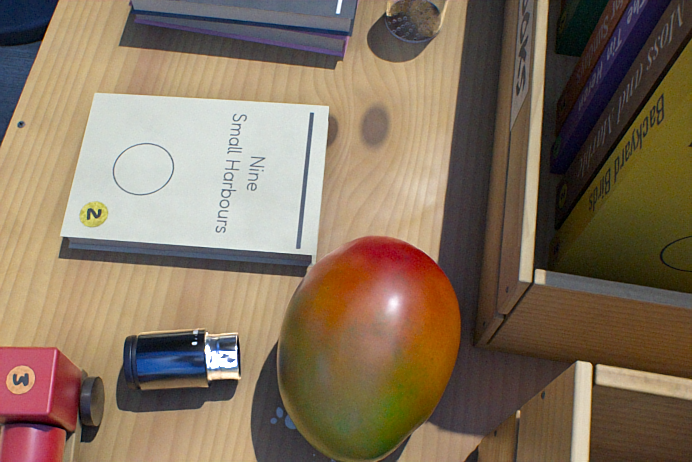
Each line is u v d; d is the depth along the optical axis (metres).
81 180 0.541
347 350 0.405
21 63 1.544
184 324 0.517
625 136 0.388
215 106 0.561
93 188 0.538
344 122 0.575
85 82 0.600
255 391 0.497
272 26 0.588
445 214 0.541
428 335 0.413
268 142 0.547
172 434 0.488
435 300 0.422
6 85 1.523
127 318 0.520
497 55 0.594
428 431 0.482
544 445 0.323
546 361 0.496
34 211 0.556
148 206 0.531
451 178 0.552
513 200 0.437
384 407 0.404
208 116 0.558
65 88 0.598
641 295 0.382
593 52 0.477
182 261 0.535
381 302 0.411
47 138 0.581
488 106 0.575
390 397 0.404
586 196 0.444
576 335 0.443
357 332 0.407
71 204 0.534
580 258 0.472
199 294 0.525
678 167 0.363
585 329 0.432
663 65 0.356
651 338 0.425
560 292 0.391
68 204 0.534
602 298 0.388
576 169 0.487
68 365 0.449
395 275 0.420
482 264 0.519
